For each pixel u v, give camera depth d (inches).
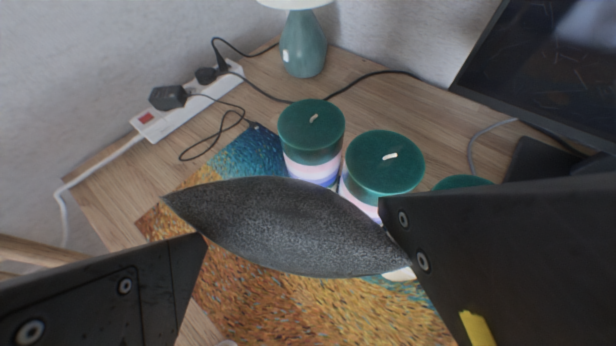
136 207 15.22
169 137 18.37
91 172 16.41
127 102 18.27
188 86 19.23
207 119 19.23
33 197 16.80
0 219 16.00
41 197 17.19
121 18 15.28
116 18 15.08
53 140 15.94
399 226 3.31
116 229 14.47
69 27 13.67
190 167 16.72
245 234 3.45
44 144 15.68
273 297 11.95
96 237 22.56
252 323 11.39
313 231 3.41
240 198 3.52
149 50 17.52
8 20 11.88
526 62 10.81
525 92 11.68
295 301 11.80
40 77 13.85
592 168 13.35
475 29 15.89
